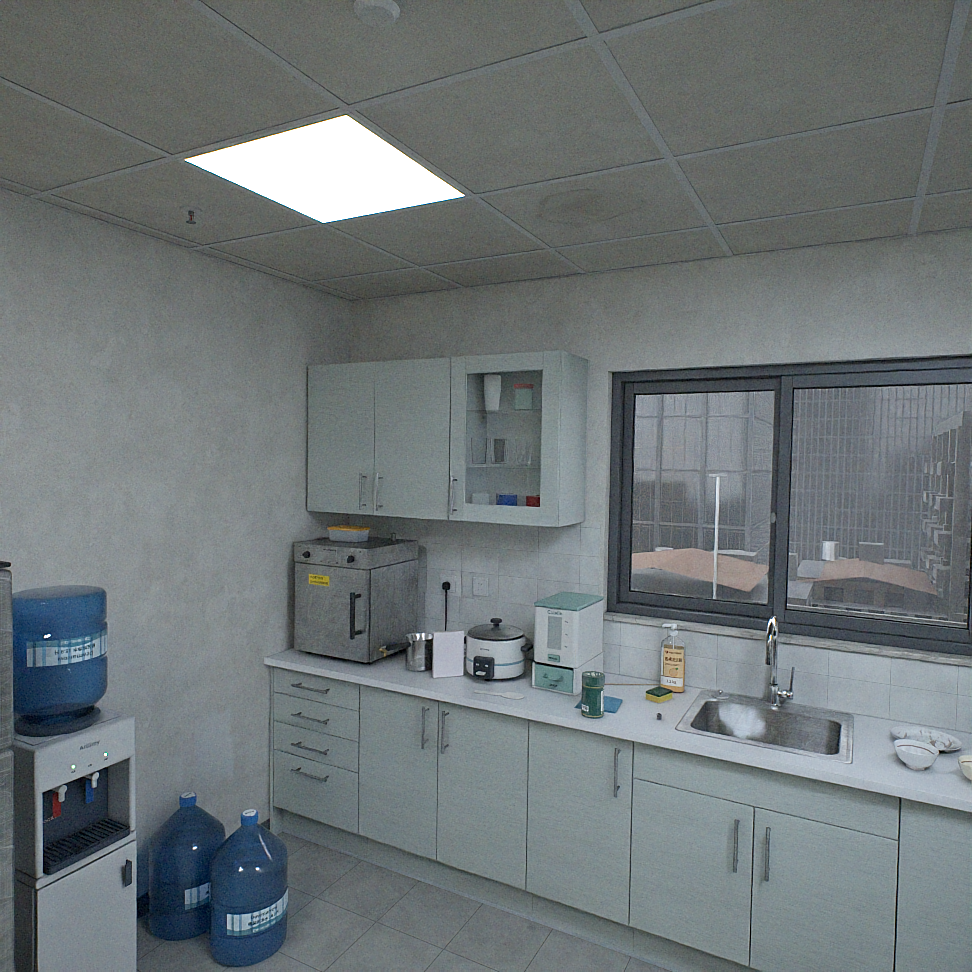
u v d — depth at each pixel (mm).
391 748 2907
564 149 1826
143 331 2609
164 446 2704
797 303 2642
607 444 3025
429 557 3456
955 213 2249
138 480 2612
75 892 2083
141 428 2615
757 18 1279
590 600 2857
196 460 2836
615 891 2462
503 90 1539
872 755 2218
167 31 1346
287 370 3265
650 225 2400
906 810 2035
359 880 2930
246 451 3064
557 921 2643
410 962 2461
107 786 2283
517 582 3231
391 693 2898
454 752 2761
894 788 2013
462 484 2973
